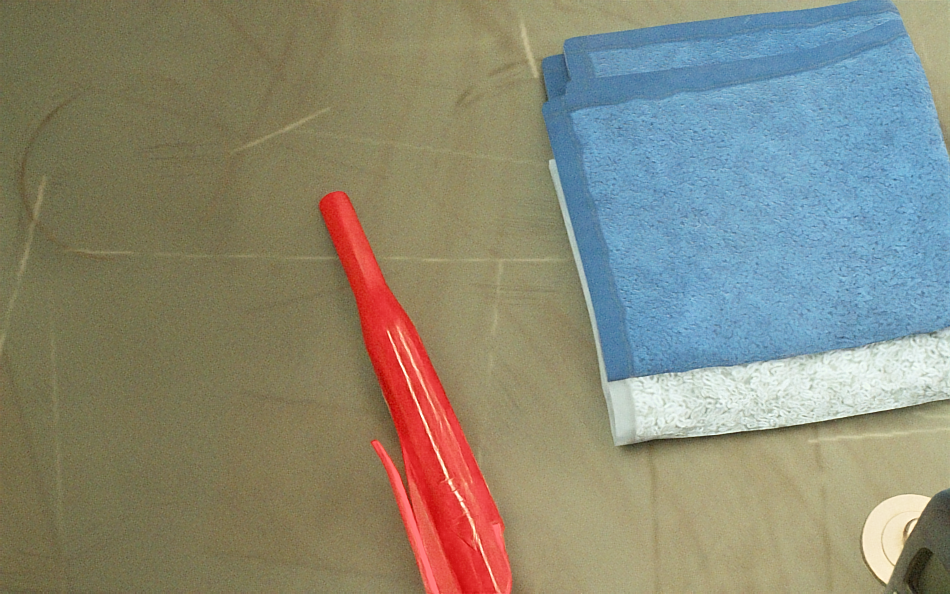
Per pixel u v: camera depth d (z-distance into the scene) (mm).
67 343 541
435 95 577
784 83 549
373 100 576
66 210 561
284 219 558
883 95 539
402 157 567
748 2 591
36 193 564
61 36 589
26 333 543
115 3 594
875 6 570
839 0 590
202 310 545
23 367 538
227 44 587
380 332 520
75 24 591
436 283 548
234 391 533
